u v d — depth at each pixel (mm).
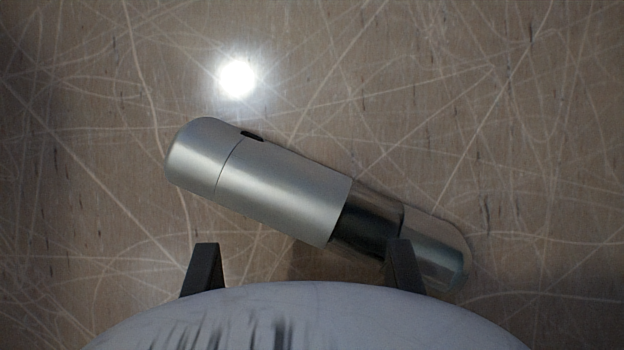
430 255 104
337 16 137
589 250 135
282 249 143
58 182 148
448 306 62
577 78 132
